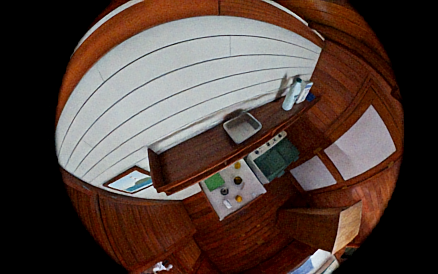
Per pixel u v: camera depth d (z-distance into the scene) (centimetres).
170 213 83.7
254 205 140.1
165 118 29.9
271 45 28.4
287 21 18.8
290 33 25.9
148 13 5.8
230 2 10.9
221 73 29.3
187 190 110.0
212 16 14.1
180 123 34.8
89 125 10.1
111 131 18.2
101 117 13.1
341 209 35.7
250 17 15.8
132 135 24.6
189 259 46.7
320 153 89.0
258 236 103.6
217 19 15.3
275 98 60.0
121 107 17.1
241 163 102.2
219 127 46.9
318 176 98.8
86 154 10.8
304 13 15.2
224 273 50.2
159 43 13.6
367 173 28.3
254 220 123.4
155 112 25.7
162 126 30.7
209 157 38.1
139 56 12.8
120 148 23.4
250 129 45.7
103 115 13.5
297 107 56.5
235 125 46.6
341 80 42.3
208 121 42.7
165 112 28.0
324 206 88.1
